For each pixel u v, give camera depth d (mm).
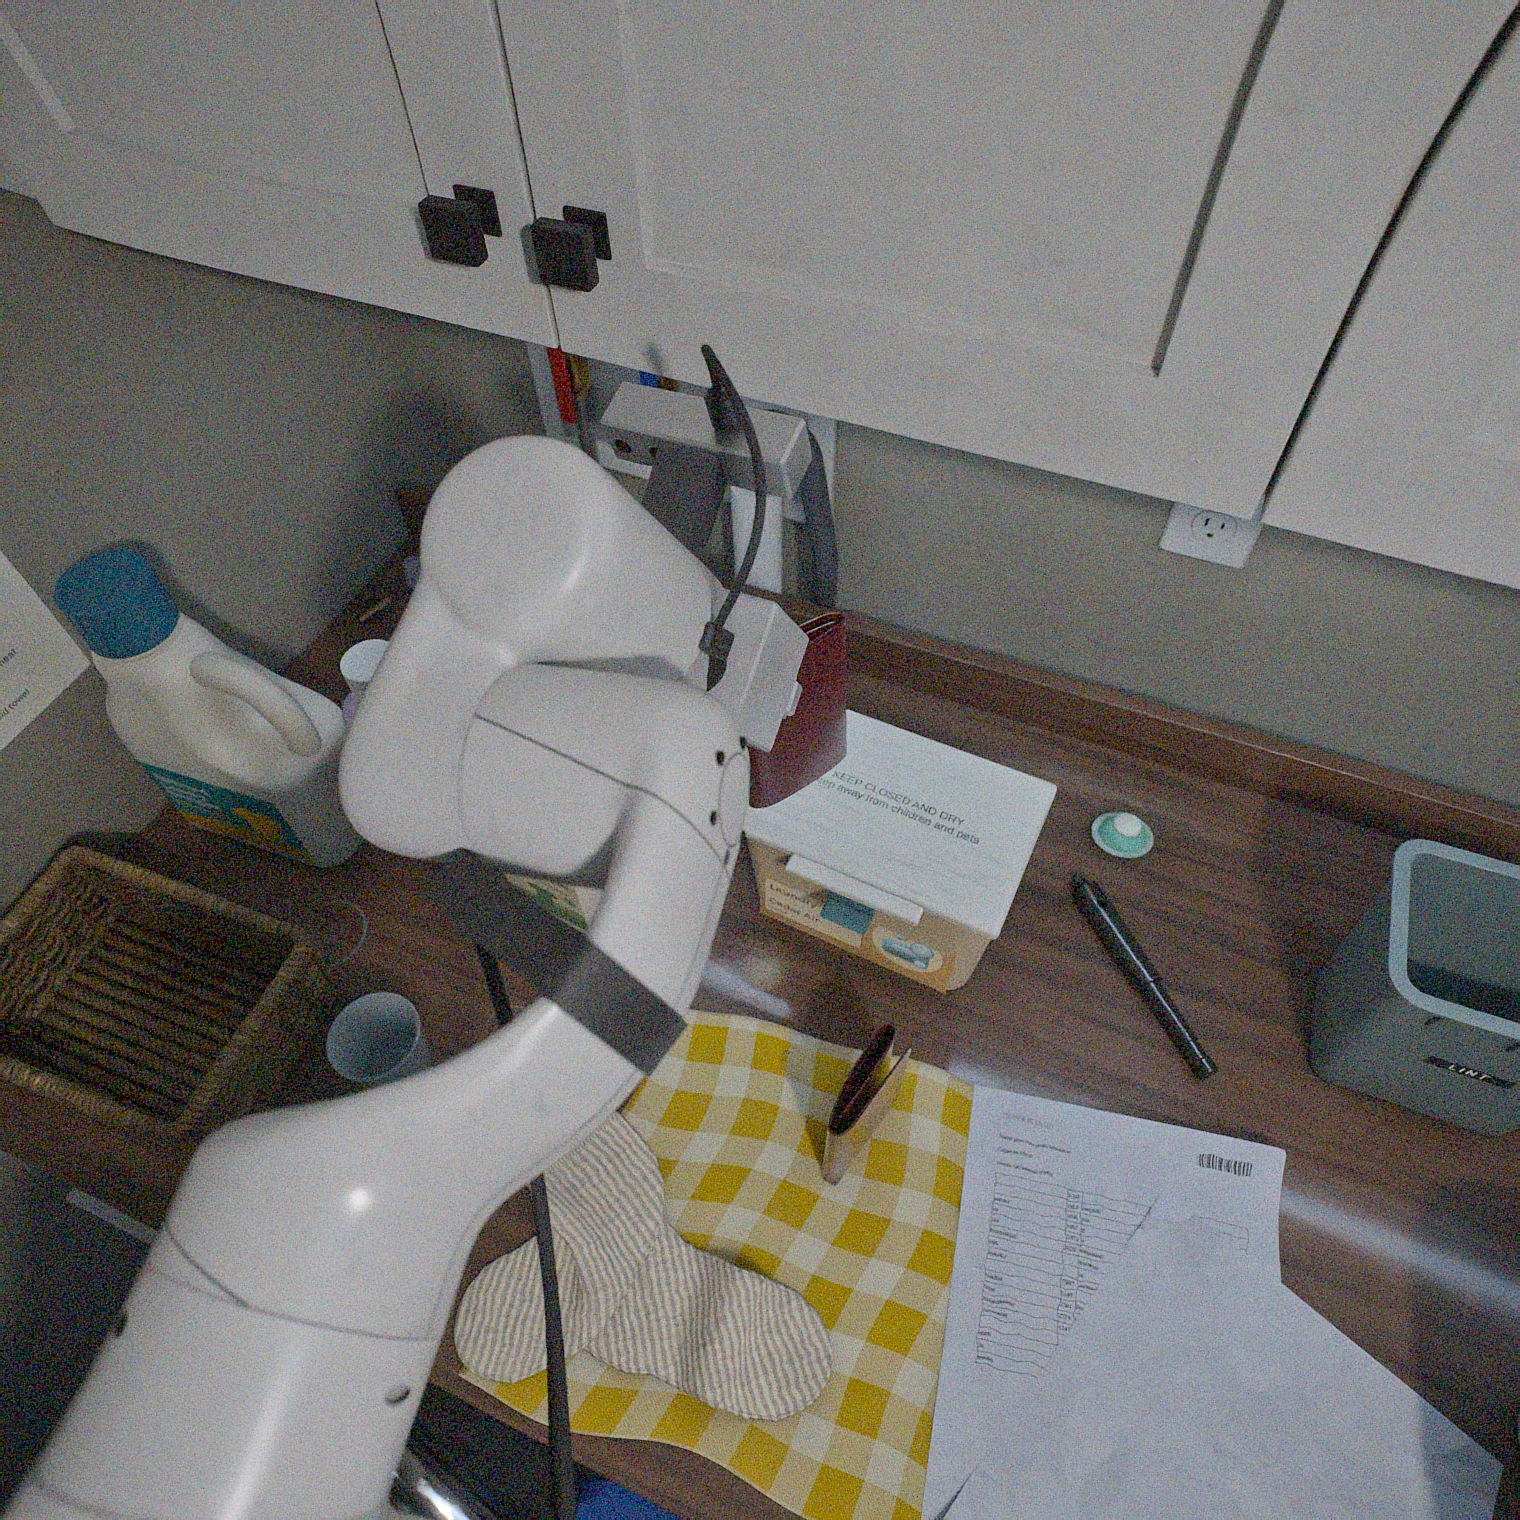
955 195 412
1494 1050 652
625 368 963
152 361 796
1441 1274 698
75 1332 1067
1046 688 931
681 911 310
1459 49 319
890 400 487
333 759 838
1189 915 859
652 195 465
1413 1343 676
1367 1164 740
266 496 948
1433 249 354
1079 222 401
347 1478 263
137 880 797
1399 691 894
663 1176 744
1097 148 378
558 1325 380
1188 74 350
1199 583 894
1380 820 890
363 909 876
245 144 535
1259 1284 692
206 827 911
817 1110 769
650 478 450
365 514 1080
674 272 483
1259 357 404
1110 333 429
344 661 723
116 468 797
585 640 358
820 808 758
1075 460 472
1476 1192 728
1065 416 457
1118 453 461
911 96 390
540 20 416
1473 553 429
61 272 714
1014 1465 638
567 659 369
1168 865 886
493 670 346
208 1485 246
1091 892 848
